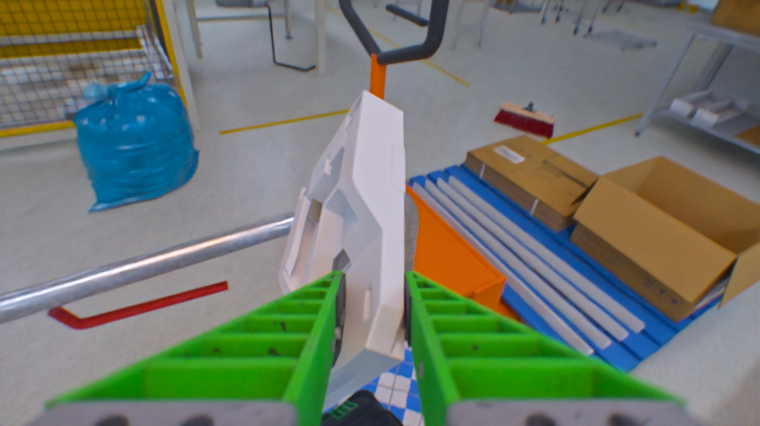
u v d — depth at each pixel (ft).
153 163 5.982
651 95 12.127
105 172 5.691
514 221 5.890
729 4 7.700
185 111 6.485
